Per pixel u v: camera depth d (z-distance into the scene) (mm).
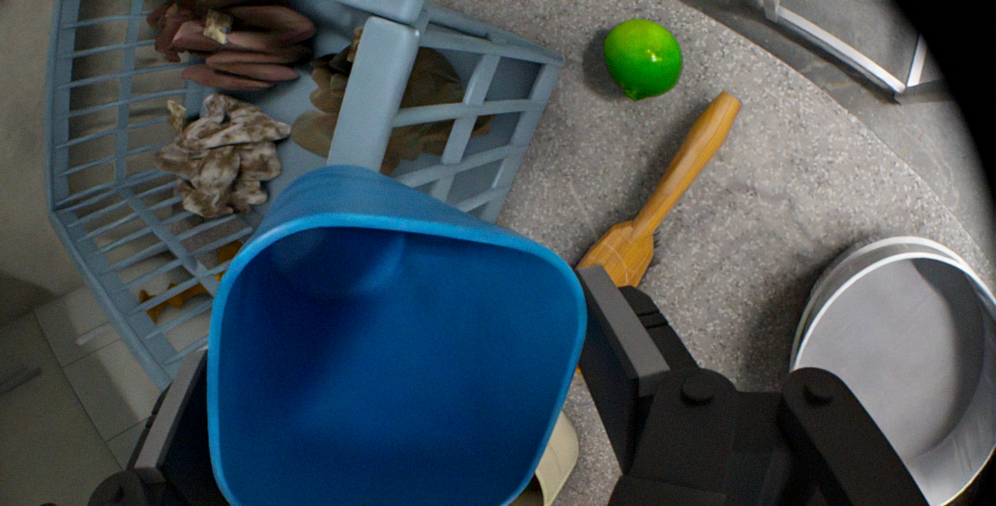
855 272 242
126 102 546
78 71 495
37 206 571
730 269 352
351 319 175
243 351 117
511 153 382
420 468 123
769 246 325
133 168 687
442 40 214
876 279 274
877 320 278
